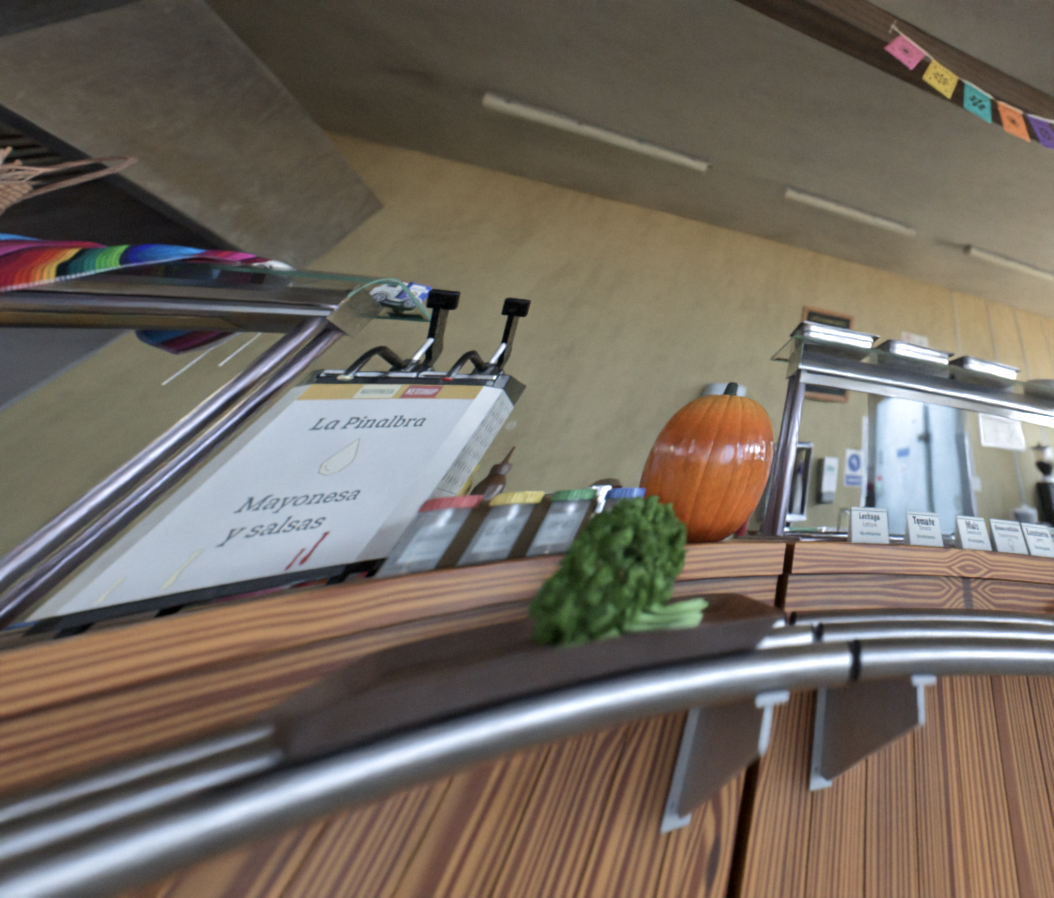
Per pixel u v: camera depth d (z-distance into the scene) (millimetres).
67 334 2281
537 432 2554
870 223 3515
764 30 2236
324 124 2948
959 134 2783
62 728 586
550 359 2748
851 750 691
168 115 1883
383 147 3059
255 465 857
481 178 3175
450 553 748
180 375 2292
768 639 642
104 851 390
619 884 651
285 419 891
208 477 842
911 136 2811
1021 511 3319
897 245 3950
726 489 875
